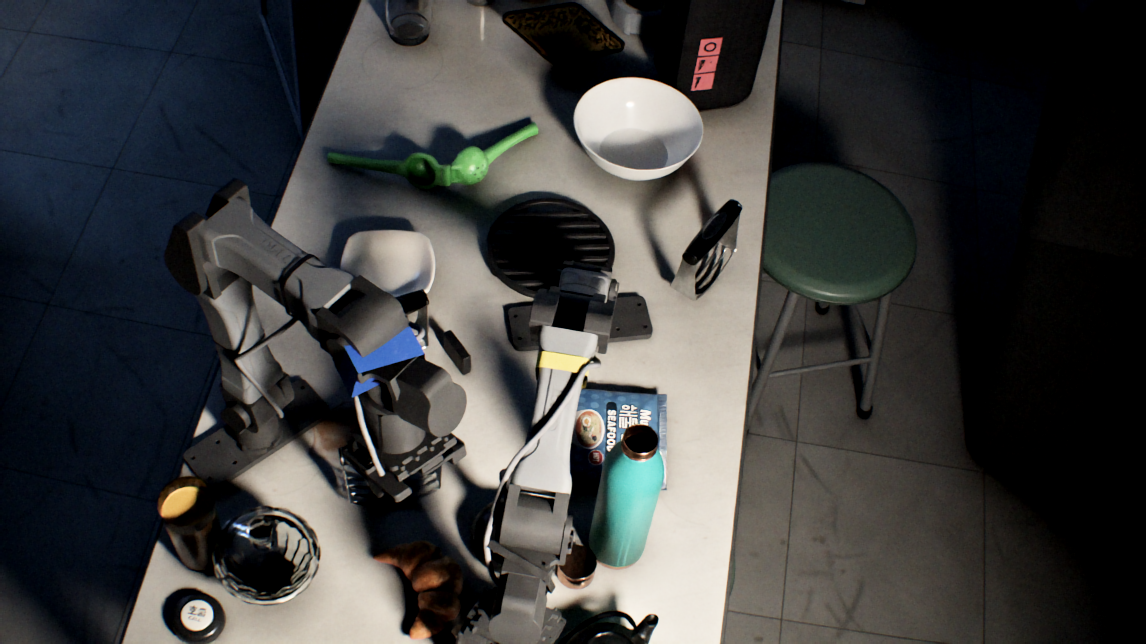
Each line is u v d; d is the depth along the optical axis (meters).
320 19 2.881
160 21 3.411
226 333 1.606
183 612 1.645
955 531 2.701
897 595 2.605
